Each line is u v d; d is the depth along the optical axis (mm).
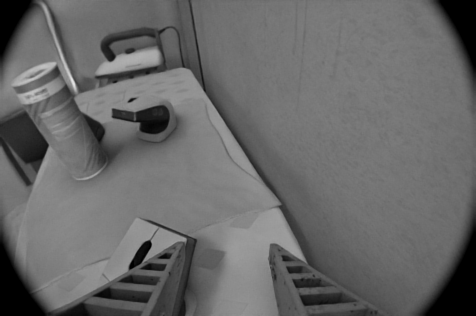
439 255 132
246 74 382
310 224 320
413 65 121
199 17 566
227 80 500
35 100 249
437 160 123
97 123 447
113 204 307
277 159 365
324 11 174
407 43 119
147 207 299
